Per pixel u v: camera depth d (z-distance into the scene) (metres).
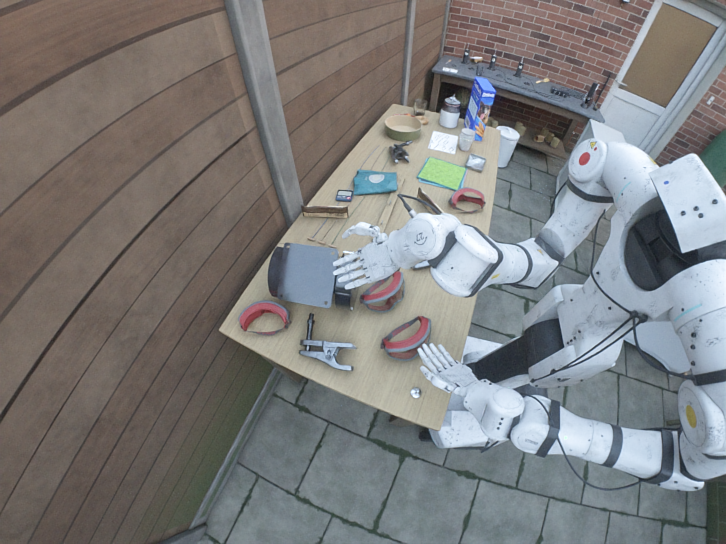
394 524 1.104
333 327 0.841
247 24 0.500
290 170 0.932
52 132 0.277
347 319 0.856
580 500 1.078
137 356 0.571
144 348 0.589
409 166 1.287
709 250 0.212
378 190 1.150
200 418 0.890
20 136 0.237
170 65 0.415
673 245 0.257
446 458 1.288
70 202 0.342
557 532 1.002
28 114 0.236
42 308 0.333
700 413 0.191
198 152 0.578
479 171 1.265
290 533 1.072
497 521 1.077
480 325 1.719
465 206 1.134
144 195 0.483
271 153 0.806
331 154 1.245
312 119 0.985
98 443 0.480
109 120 0.356
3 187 0.237
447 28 2.454
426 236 0.429
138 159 0.441
